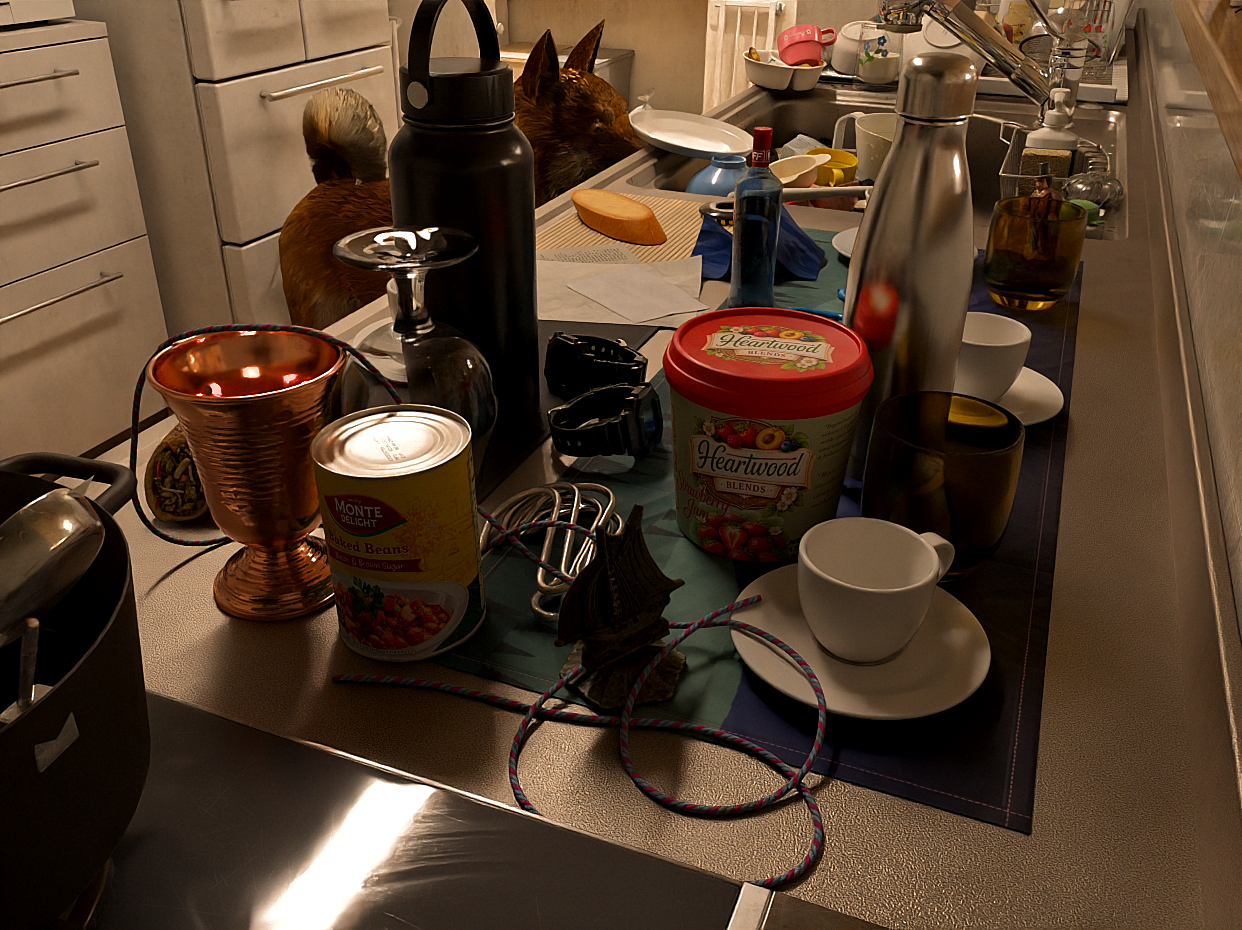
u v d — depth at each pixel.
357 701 0.502
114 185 2.292
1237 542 0.519
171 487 0.634
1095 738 0.488
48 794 0.309
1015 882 0.418
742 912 0.391
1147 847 0.434
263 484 0.521
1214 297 0.729
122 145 2.292
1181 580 0.582
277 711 0.496
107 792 0.338
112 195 2.292
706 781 0.461
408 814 0.429
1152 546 0.629
